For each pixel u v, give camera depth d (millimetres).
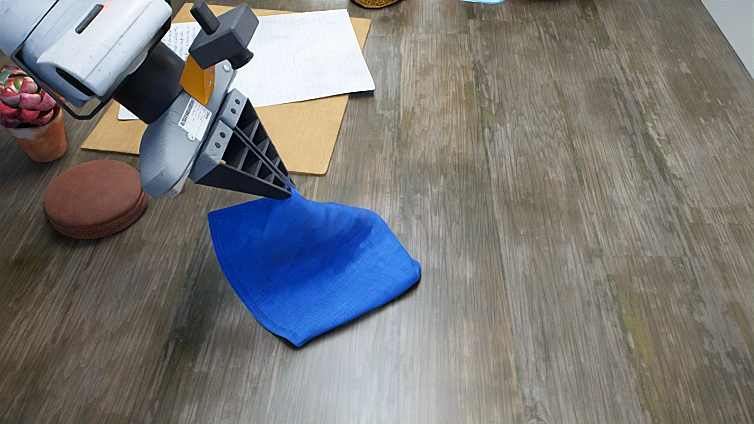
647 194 657
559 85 790
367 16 899
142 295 557
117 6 343
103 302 551
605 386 503
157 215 624
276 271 526
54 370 505
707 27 895
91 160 678
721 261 595
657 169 684
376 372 508
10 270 573
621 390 501
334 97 755
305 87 762
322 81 769
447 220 626
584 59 832
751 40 814
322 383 501
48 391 492
